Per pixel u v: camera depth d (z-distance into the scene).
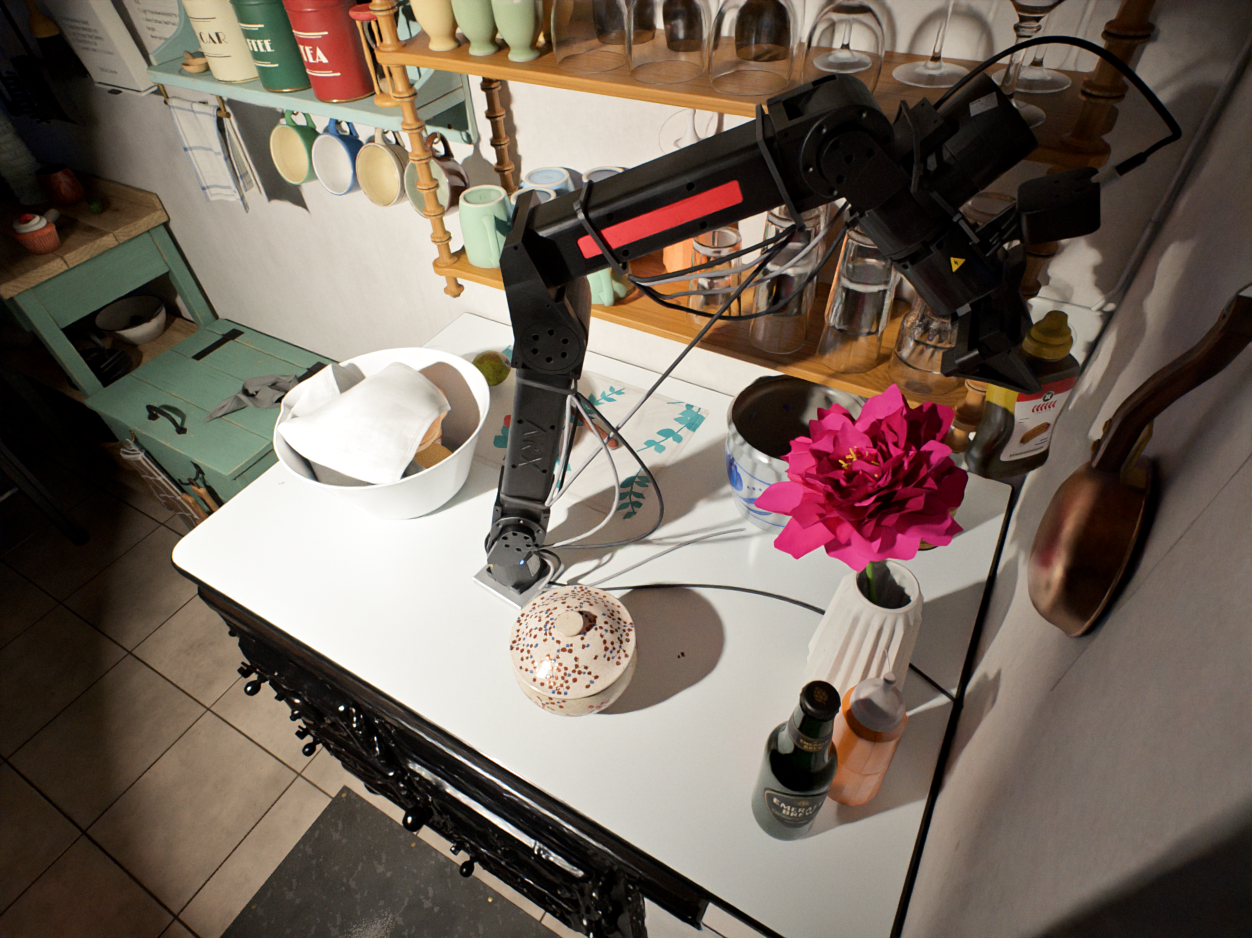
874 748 0.567
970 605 0.802
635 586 0.836
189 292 1.716
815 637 0.725
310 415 0.878
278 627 0.827
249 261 1.560
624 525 0.908
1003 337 0.489
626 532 0.900
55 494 2.106
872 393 0.731
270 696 1.615
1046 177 0.482
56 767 1.523
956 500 0.535
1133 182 0.654
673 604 0.822
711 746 0.704
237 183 1.138
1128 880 0.259
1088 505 0.396
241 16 0.901
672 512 0.920
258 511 0.956
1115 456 0.380
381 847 1.378
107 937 1.296
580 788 0.682
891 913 0.598
